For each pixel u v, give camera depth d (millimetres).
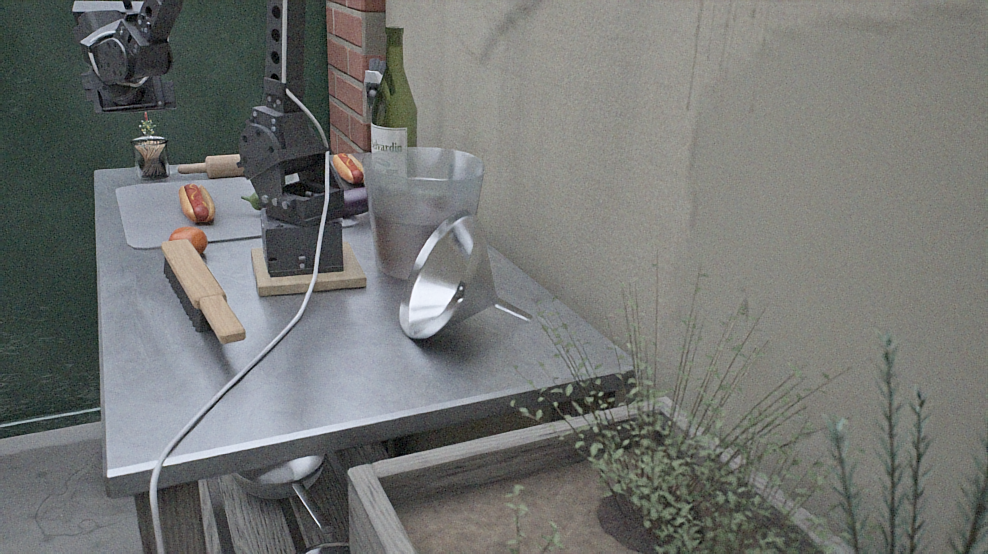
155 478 669
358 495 700
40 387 1943
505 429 1342
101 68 1148
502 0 1154
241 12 1818
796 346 719
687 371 869
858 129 629
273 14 967
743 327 779
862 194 634
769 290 740
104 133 1792
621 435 837
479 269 865
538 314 713
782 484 757
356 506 713
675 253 861
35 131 1733
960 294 569
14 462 1949
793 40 677
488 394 817
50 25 1672
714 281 809
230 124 1900
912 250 599
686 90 811
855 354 660
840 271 663
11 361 1891
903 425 626
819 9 649
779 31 690
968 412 575
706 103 786
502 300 955
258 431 737
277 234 1010
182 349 873
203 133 1882
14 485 1869
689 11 792
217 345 885
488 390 823
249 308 976
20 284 1836
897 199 606
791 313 719
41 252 1830
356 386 818
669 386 902
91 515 1787
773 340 744
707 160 796
